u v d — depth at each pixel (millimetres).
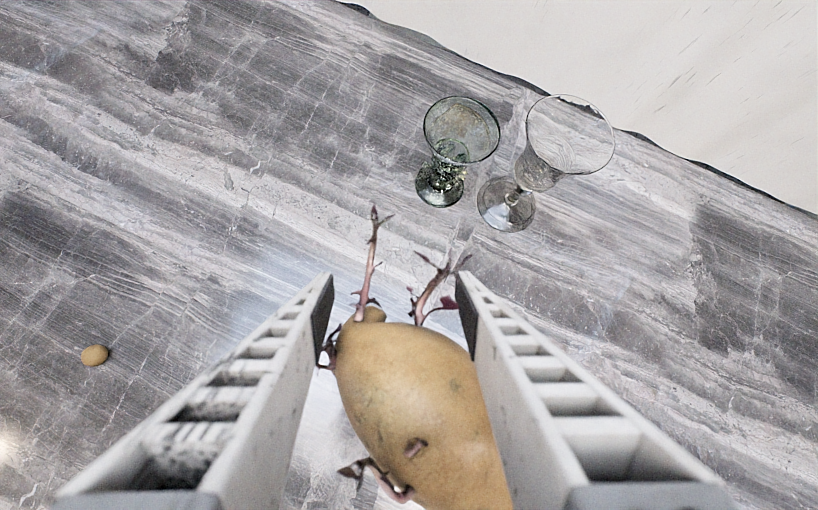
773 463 447
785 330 501
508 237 499
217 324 428
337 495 390
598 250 508
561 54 519
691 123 518
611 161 554
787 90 429
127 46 526
